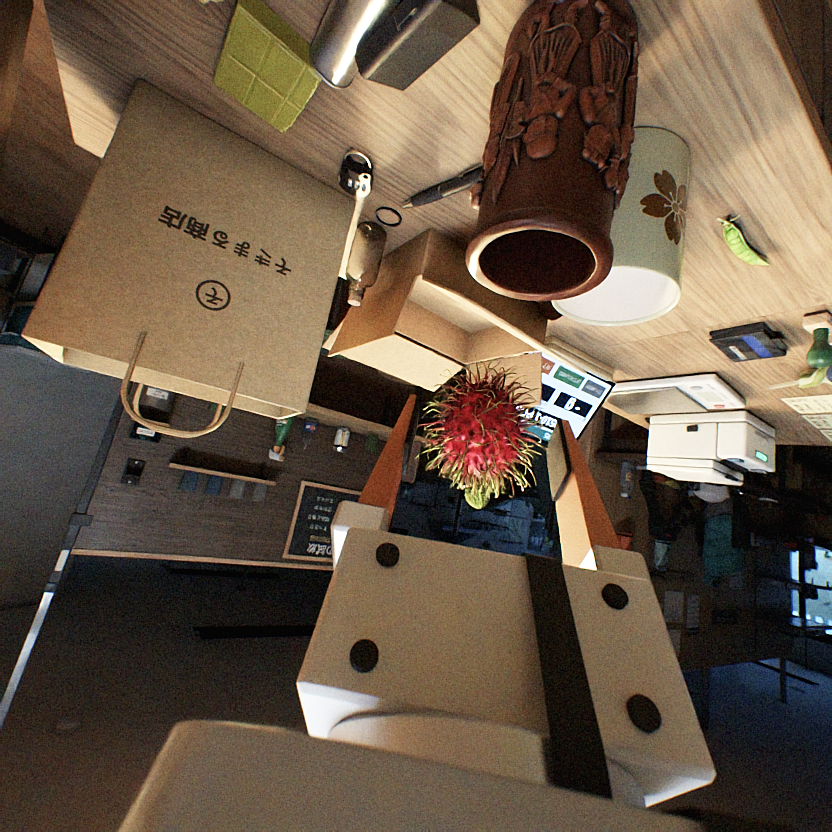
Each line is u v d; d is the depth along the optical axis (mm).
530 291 280
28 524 2955
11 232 2728
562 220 205
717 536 2769
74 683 2202
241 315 386
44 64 1418
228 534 1776
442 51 273
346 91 335
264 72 316
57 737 1813
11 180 2159
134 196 351
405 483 7108
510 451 181
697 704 3655
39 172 2036
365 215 485
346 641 88
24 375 2853
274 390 395
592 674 87
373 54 262
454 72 303
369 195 450
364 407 2197
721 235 406
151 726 1982
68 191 2145
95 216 335
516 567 105
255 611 3723
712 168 338
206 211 379
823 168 322
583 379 772
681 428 950
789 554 4521
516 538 8968
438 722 74
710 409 907
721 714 3551
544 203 212
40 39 1329
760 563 4010
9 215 2545
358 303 489
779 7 261
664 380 771
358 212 482
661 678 88
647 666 90
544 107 221
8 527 2859
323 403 2066
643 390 804
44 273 2901
